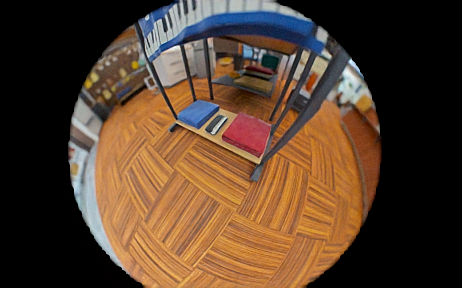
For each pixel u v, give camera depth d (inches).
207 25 2.25
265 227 12.28
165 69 34.55
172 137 23.55
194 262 8.11
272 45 18.90
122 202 12.32
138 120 30.79
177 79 47.59
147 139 23.69
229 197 15.87
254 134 18.20
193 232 11.99
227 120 23.55
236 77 27.67
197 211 14.33
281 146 10.74
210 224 13.09
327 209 10.95
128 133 26.51
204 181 17.49
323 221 9.59
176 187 16.60
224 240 11.36
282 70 55.41
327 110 42.70
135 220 10.87
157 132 25.03
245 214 14.04
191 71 52.55
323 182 15.24
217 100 33.13
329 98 62.89
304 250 7.00
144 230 10.16
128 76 42.61
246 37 15.51
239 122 20.02
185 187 16.71
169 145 22.12
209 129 20.07
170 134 24.20
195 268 7.20
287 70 55.62
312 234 8.78
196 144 22.10
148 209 13.20
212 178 17.83
